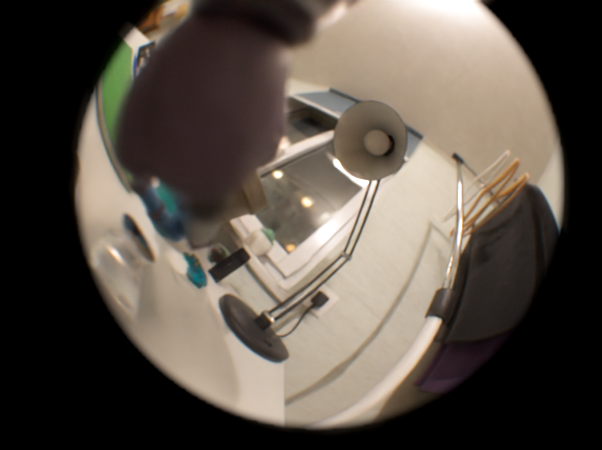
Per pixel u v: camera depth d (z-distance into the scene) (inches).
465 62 21.73
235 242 15.26
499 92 16.91
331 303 13.46
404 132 8.46
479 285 7.67
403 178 30.69
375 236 20.42
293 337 10.37
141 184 2.10
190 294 4.23
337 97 60.04
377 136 9.68
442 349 5.62
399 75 43.25
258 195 13.18
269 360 4.24
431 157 42.21
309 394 4.44
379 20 31.93
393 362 7.82
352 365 8.14
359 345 10.18
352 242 19.32
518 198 7.36
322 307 13.03
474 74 21.79
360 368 7.73
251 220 22.67
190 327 2.31
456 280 12.51
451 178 36.97
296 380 6.11
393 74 44.58
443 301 4.50
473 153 36.37
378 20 32.16
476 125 31.13
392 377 2.00
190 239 2.31
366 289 15.24
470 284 9.26
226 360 2.10
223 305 6.10
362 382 5.93
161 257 3.82
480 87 22.72
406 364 2.42
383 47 39.76
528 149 13.67
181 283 4.17
